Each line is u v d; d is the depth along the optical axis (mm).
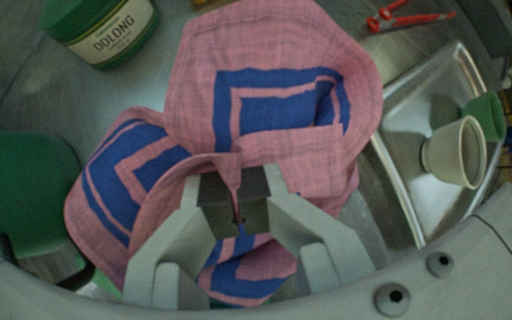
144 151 99
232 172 52
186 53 76
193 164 56
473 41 268
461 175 109
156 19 138
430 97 175
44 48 117
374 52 169
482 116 136
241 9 59
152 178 100
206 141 78
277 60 65
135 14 106
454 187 174
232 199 58
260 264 113
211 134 76
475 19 235
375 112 112
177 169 53
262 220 57
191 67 74
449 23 207
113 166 85
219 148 79
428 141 154
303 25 61
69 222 71
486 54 250
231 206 52
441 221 166
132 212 86
